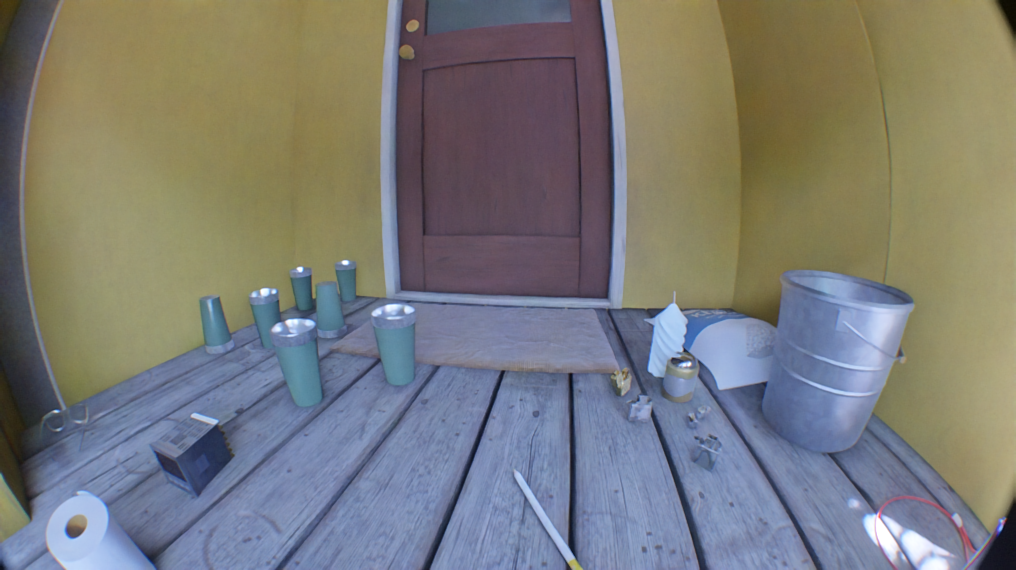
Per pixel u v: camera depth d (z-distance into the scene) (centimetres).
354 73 113.6
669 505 29.2
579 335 83.1
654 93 94.2
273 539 22.9
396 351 59.6
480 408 54.6
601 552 24.7
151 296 63.8
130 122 49.1
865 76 28.0
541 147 110.0
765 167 76.4
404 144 118.0
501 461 41.0
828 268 50.3
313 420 47.5
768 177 75.4
